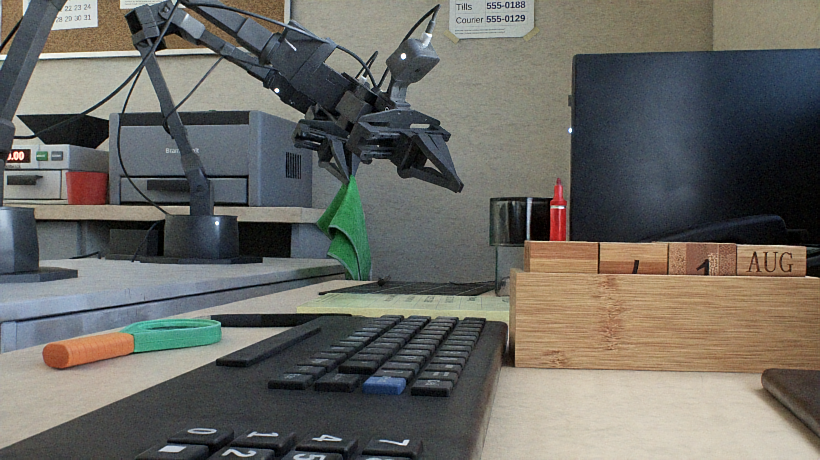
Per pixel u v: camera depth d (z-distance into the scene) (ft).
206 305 3.083
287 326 2.082
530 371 1.484
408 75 2.957
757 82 2.758
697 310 1.502
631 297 1.509
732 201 2.774
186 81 7.218
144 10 4.320
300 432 0.822
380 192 6.880
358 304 2.421
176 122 4.444
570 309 1.516
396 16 6.851
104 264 4.064
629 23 6.487
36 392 1.234
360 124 2.820
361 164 6.911
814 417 1.022
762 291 1.496
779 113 2.745
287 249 6.987
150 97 7.285
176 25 4.500
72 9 7.387
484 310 2.298
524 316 1.521
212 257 4.357
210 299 3.112
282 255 6.996
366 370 1.150
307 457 0.694
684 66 2.804
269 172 5.782
